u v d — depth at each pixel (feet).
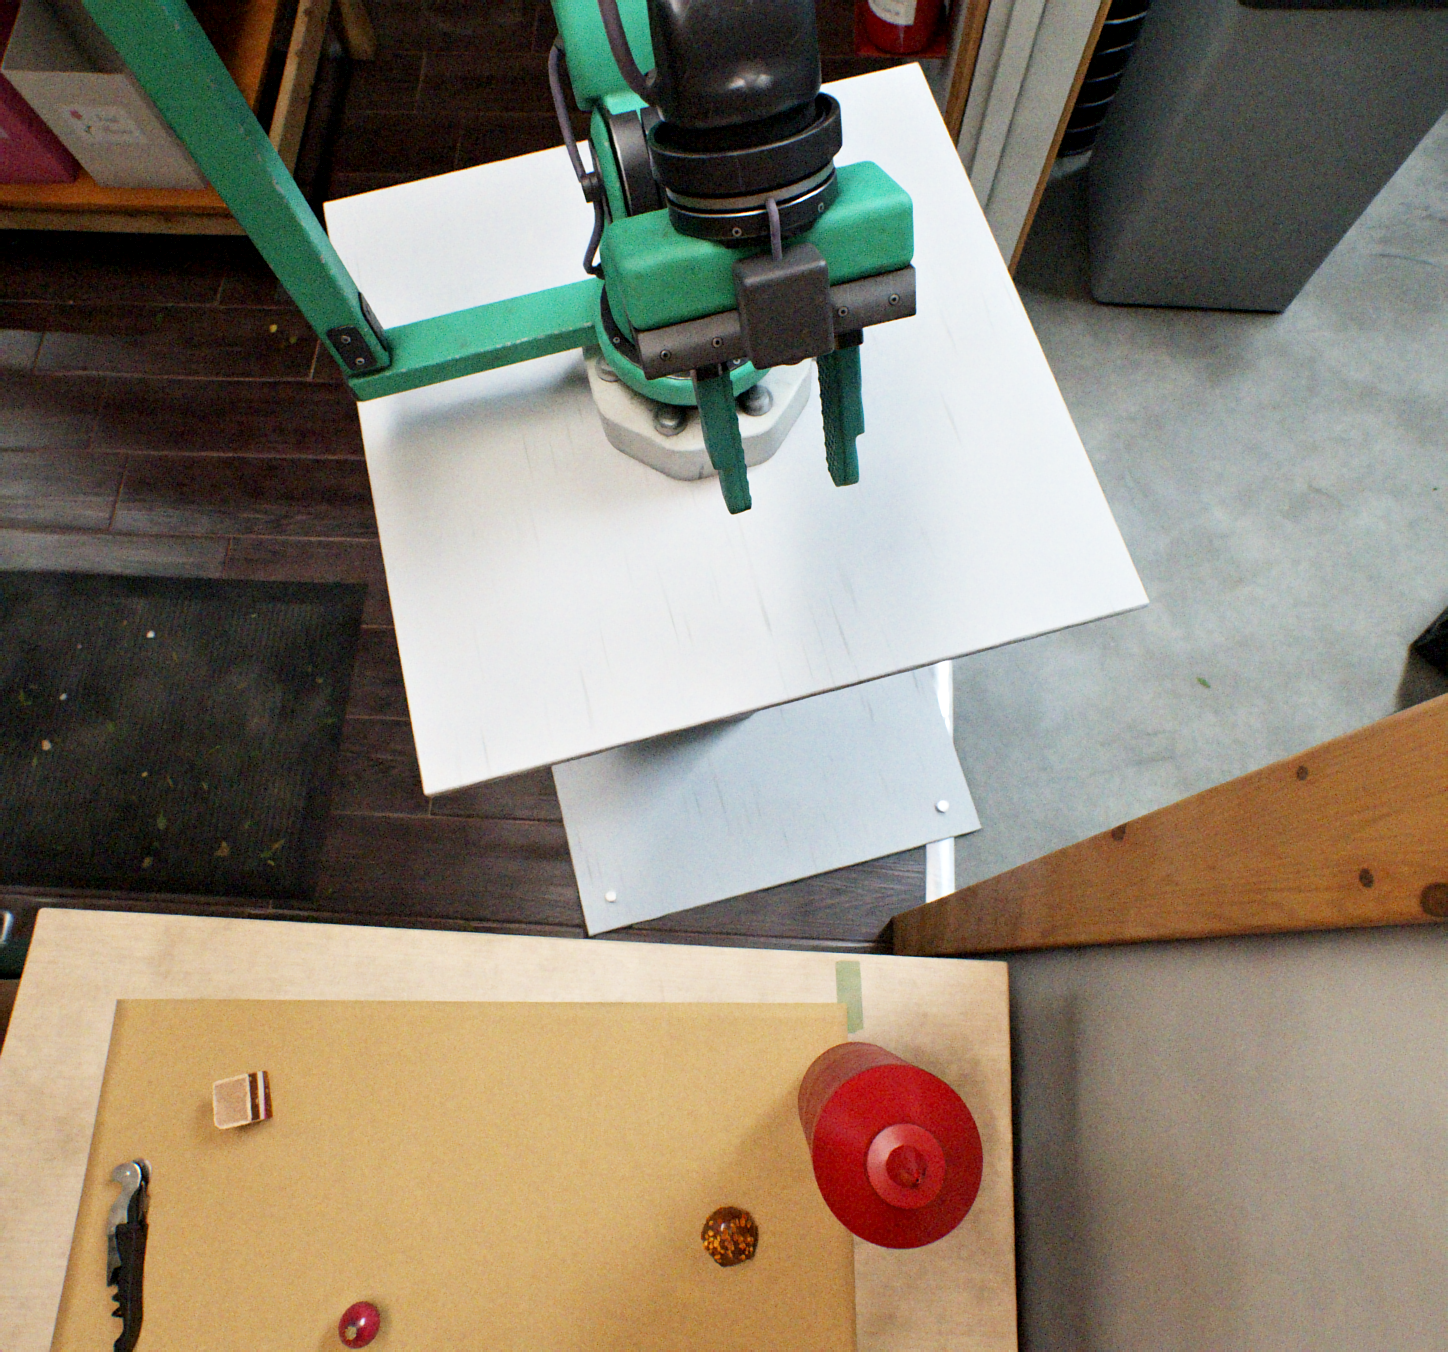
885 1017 2.100
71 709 5.494
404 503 2.443
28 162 5.426
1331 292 6.004
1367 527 5.544
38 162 5.424
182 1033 2.141
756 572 2.354
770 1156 2.028
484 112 6.669
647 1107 2.064
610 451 2.464
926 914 3.958
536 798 5.264
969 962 2.128
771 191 1.084
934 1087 1.488
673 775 5.228
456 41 6.860
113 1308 1.991
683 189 1.093
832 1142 1.460
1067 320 6.013
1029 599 2.309
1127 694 5.311
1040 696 5.326
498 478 2.453
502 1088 2.084
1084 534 2.352
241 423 6.014
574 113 6.638
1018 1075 2.614
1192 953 1.579
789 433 2.460
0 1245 2.034
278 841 5.232
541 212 2.690
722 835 5.126
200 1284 1.997
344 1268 1.995
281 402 6.048
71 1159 2.076
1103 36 5.564
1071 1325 2.094
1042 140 4.158
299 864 5.192
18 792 5.364
